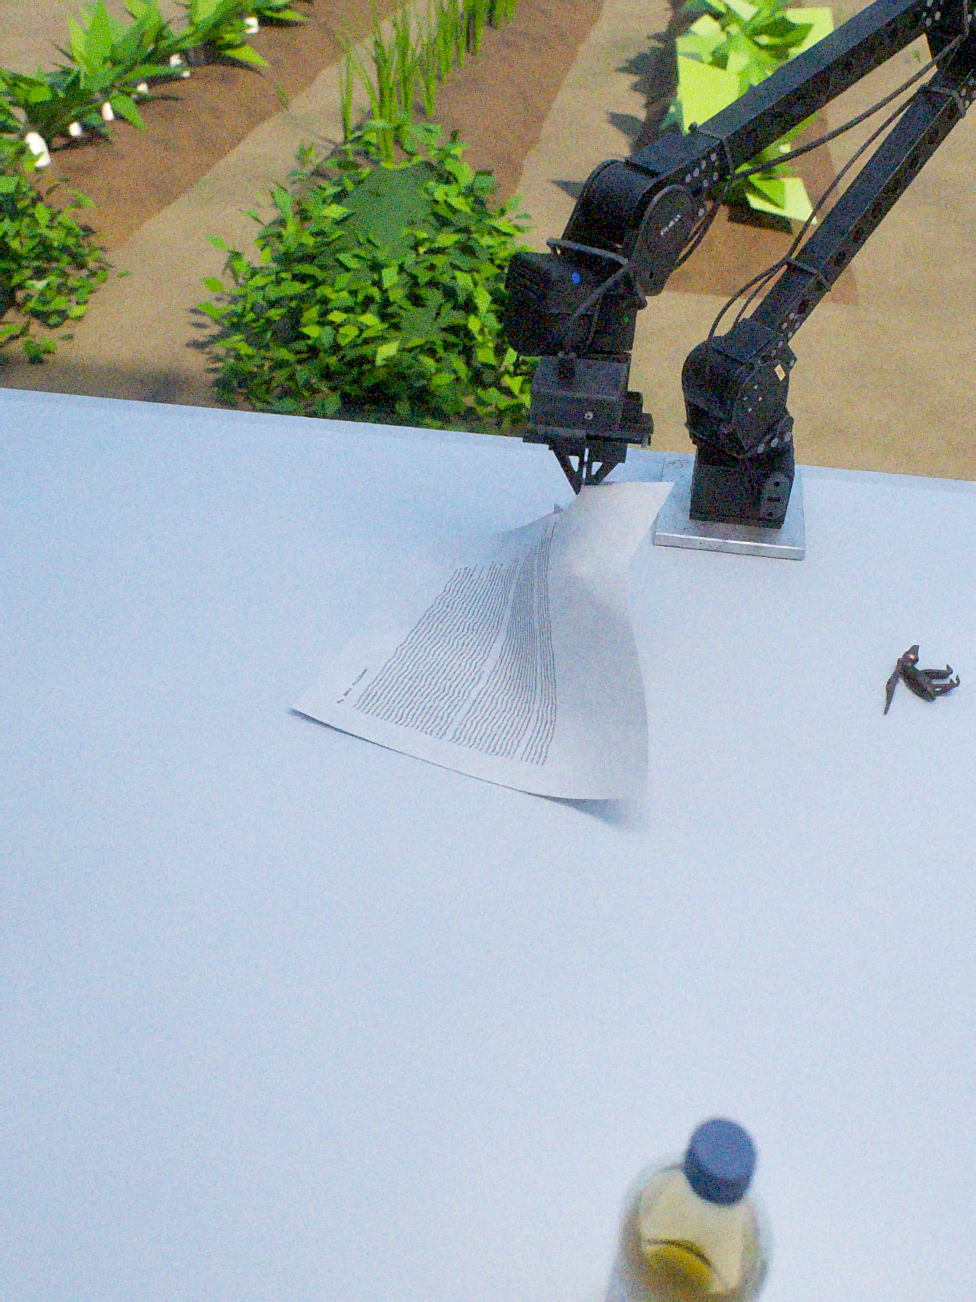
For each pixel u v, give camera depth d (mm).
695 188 823
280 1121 657
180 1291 586
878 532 1126
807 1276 592
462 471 1216
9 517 1147
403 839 821
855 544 1109
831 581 1063
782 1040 697
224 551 1101
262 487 1191
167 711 925
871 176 989
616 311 855
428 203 2630
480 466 1224
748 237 3427
